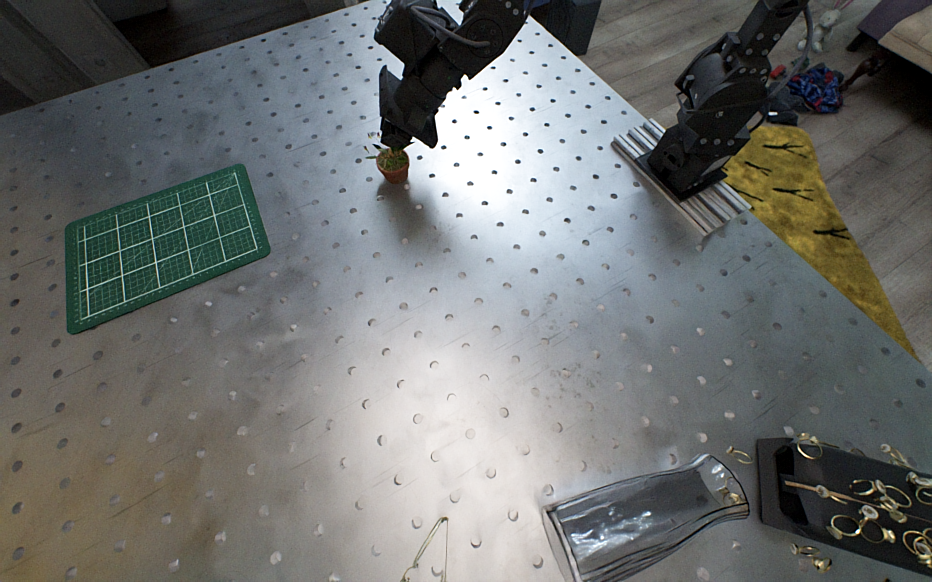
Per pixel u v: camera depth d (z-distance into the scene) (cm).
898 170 175.5
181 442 43.8
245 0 244.0
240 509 40.7
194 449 43.5
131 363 48.1
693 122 46.3
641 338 49.2
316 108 69.6
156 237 56.5
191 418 45.5
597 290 52.4
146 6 230.2
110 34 163.1
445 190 60.6
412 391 46.3
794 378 46.8
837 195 169.0
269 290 52.7
